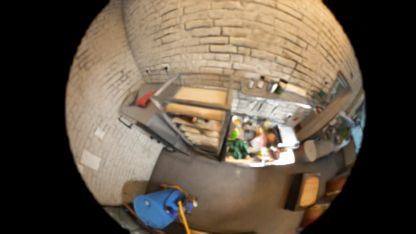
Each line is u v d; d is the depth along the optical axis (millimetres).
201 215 669
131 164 724
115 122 566
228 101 354
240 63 618
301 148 1084
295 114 873
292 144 707
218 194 1005
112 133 506
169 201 519
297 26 212
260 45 462
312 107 674
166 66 748
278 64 524
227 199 925
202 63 691
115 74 483
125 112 559
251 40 453
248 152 777
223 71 715
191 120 588
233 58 602
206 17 376
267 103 873
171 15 349
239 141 846
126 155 675
